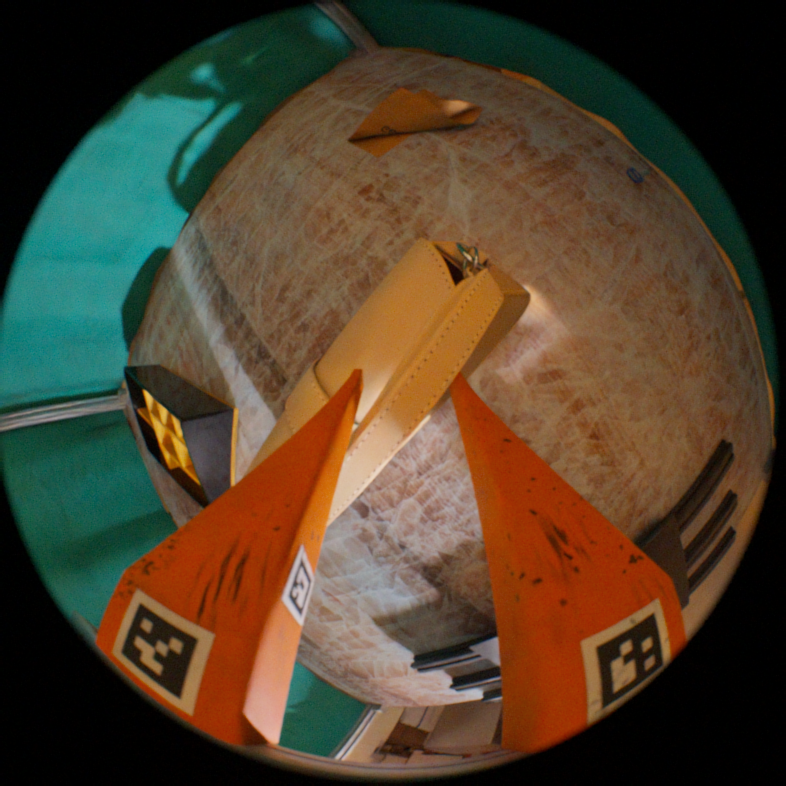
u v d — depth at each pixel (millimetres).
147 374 354
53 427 308
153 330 459
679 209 131
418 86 227
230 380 366
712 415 150
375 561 312
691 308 156
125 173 190
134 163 191
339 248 291
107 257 299
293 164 305
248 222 338
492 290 105
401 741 451
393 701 353
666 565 146
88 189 139
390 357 132
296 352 321
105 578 236
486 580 266
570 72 87
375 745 338
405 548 296
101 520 333
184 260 403
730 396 130
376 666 344
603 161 168
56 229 119
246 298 344
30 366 198
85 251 232
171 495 492
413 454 283
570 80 105
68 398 376
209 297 375
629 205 170
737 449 118
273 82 243
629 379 201
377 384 136
